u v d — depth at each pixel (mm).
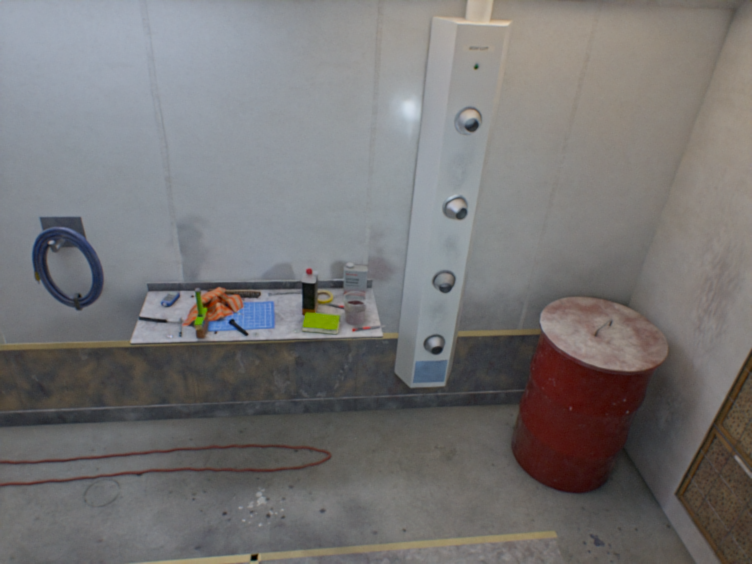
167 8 2249
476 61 2355
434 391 3545
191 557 2693
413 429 3445
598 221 3024
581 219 3004
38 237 2586
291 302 2887
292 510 2934
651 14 2484
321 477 3115
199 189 2664
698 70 2645
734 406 2590
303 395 3431
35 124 2422
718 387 2655
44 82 2339
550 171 2832
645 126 2764
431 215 2723
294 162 2649
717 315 2654
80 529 2777
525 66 2539
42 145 2472
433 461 3252
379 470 3177
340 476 3128
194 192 2669
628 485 3195
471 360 3442
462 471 3206
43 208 2623
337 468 3171
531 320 3336
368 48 2419
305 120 2551
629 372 2632
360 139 2628
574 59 2549
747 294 2477
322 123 2567
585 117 2702
